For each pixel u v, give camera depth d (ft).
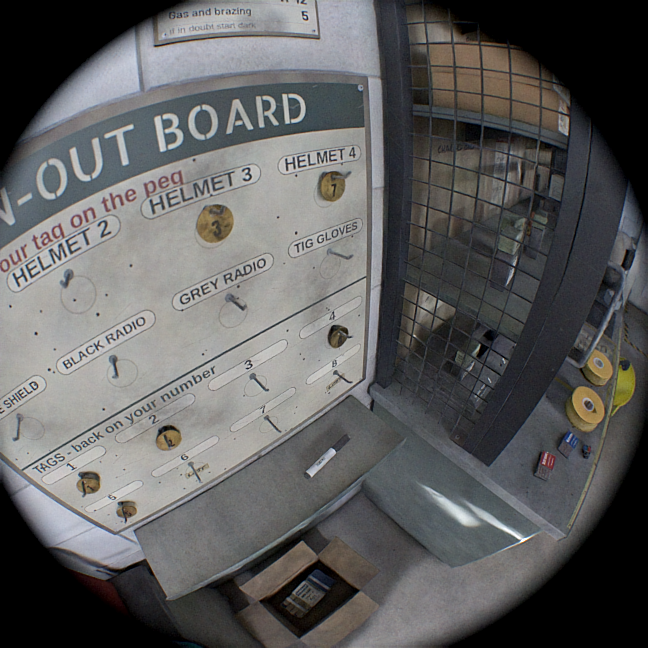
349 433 2.241
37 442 0.845
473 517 2.254
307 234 1.335
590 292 0.903
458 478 2.232
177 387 1.262
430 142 1.267
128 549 1.667
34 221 0.594
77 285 0.792
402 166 1.443
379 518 4.215
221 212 0.888
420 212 1.918
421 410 2.384
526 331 1.279
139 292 0.966
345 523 4.212
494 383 2.316
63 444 0.948
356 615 2.623
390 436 2.183
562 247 0.949
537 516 1.473
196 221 0.987
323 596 3.232
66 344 0.837
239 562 1.469
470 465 1.943
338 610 2.660
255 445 1.849
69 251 0.725
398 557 3.632
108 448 1.128
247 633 2.376
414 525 3.415
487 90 0.974
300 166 1.135
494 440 1.736
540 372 1.280
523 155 2.844
